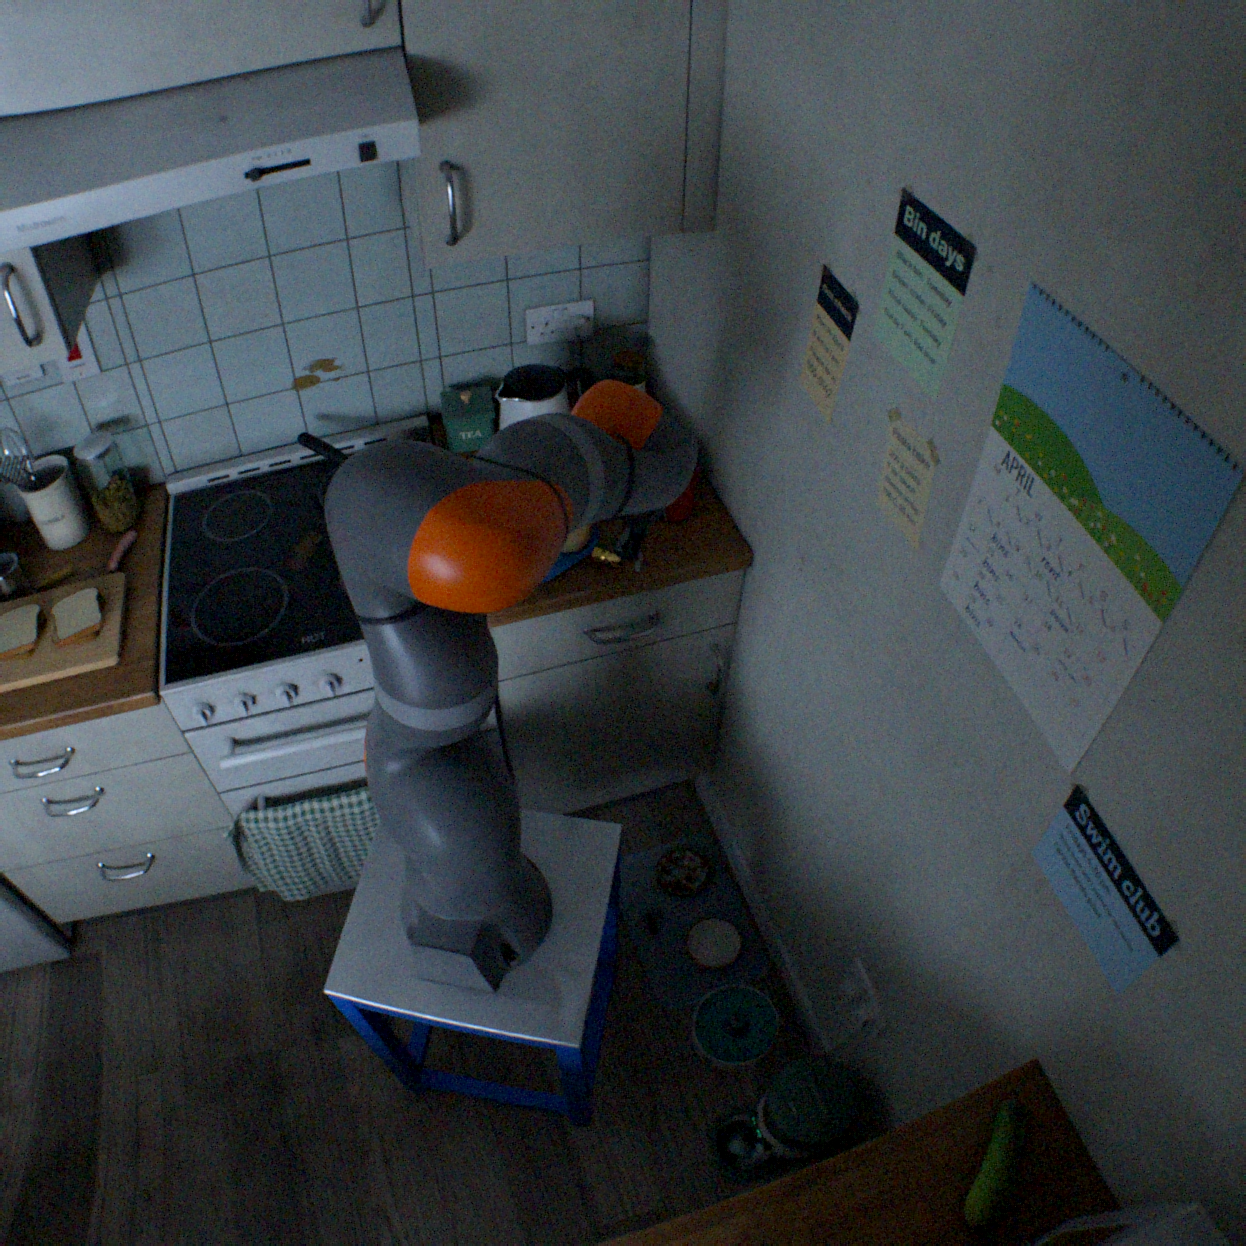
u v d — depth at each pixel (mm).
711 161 1391
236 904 2083
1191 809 709
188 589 1598
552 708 1835
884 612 1246
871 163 991
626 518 1305
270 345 1690
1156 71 566
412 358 1827
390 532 781
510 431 956
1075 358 753
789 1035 1889
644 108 1291
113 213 995
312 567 1641
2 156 964
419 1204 1600
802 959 1861
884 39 877
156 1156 1627
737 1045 1802
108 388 1611
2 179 952
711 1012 1859
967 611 1036
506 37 1143
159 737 1530
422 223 1318
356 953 1314
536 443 923
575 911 1380
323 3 1023
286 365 1734
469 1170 1659
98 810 1612
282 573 1629
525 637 1662
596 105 1265
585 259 1795
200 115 1026
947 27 771
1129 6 573
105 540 1685
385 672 906
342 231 1579
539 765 1963
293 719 1581
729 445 1672
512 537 782
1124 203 637
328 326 1709
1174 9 542
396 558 786
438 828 1025
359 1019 1351
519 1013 1257
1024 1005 1030
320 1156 1657
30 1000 1844
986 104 761
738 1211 895
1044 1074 991
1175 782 728
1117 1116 859
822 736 1545
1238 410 583
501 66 1175
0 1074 1725
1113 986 844
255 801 1711
